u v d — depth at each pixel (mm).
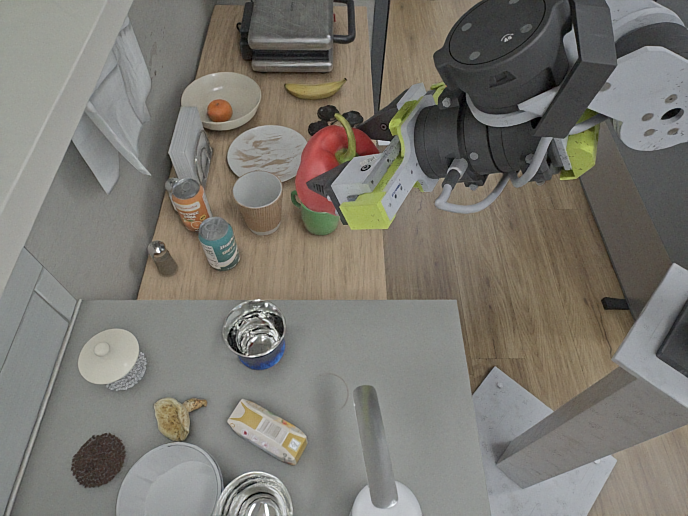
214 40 1414
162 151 1107
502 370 1623
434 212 2007
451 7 2913
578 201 2053
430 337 717
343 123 400
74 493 592
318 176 394
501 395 1563
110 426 638
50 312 671
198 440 629
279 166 1123
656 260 1605
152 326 720
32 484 597
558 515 1370
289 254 989
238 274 960
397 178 332
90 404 654
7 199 165
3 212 162
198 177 1047
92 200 787
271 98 1269
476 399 1554
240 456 619
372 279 958
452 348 707
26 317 619
